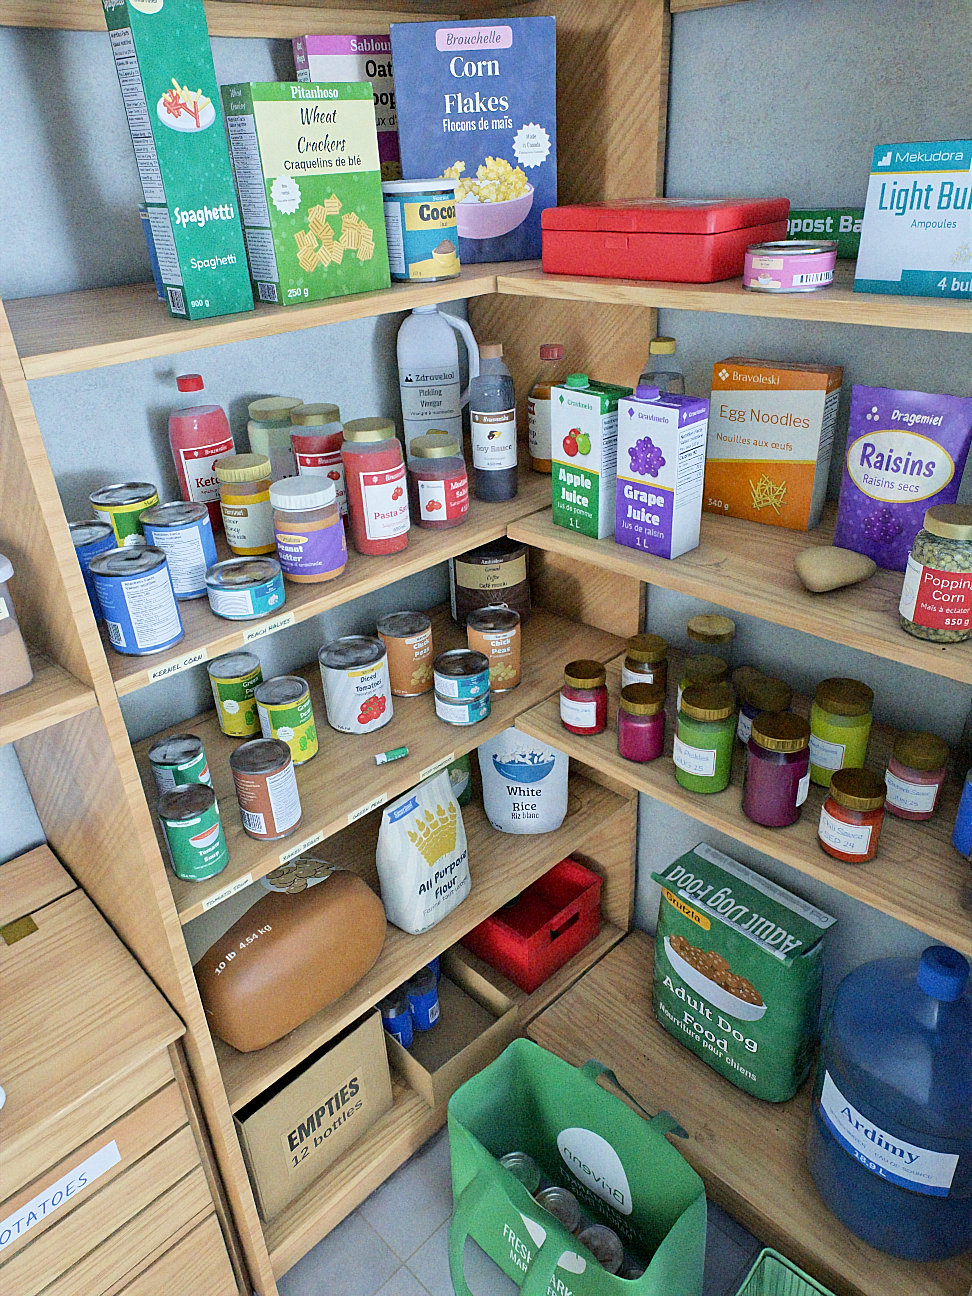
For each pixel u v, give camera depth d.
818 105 1.155
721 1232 1.573
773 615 1.043
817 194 1.192
